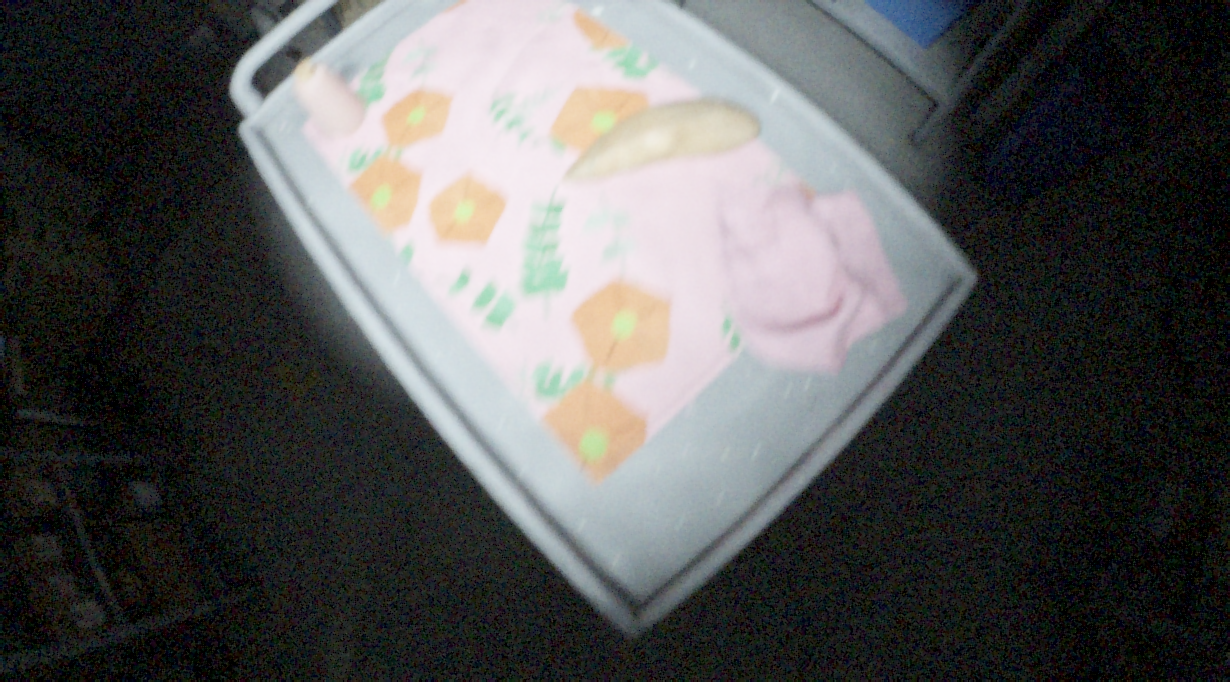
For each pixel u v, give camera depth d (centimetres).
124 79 117.2
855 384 40.5
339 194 46.2
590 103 45.6
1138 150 126.7
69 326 117.3
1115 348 117.5
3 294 68.6
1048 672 104.0
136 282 144.9
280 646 122.2
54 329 110.5
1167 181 123.6
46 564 63.7
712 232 43.0
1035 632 107.4
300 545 126.3
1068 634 105.3
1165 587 63.1
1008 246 125.4
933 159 130.8
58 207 119.7
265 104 46.2
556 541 37.7
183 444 133.4
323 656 121.2
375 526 125.9
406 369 40.2
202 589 108.8
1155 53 134.7
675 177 43.9
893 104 134.2
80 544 72.5
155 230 146.5
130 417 130.8
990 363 121.1
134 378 138.4
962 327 123.2
